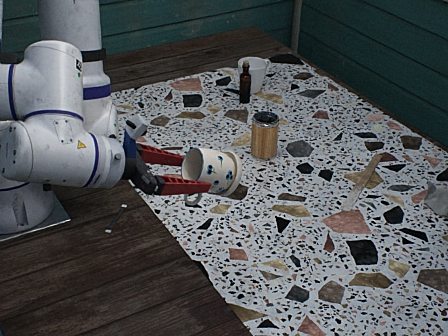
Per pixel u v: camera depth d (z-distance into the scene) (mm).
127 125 1272
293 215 1746
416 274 1577
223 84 2349
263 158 1945
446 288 1543
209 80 2372
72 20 1507
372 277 1564
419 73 2466
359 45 2696
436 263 1611
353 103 2257
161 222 1711
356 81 2766
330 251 1634
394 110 2624
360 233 1694
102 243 1640
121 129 2081
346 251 1636
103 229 1684
